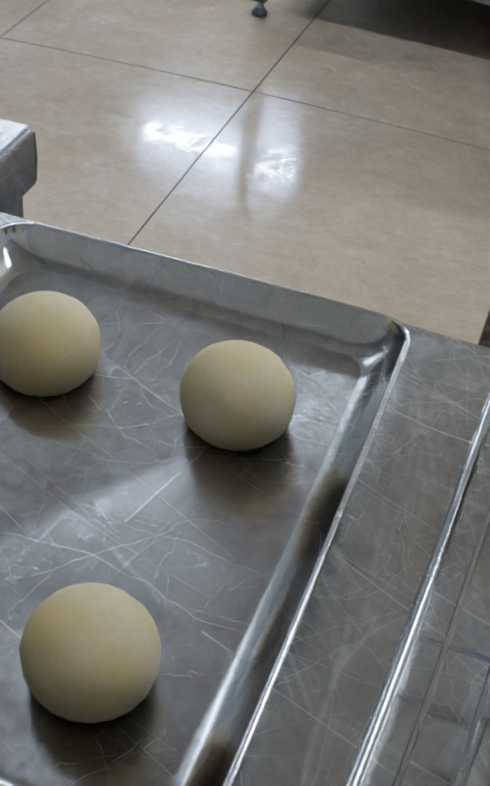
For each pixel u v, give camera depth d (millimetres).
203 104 2427
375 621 391
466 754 329
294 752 351
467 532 422
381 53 2667
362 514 426
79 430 445
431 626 390
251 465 436
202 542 407
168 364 476
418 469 445
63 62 2543
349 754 352
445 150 2347
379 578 405
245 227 2095
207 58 2590
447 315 1939
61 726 349
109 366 473
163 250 2029
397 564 410
